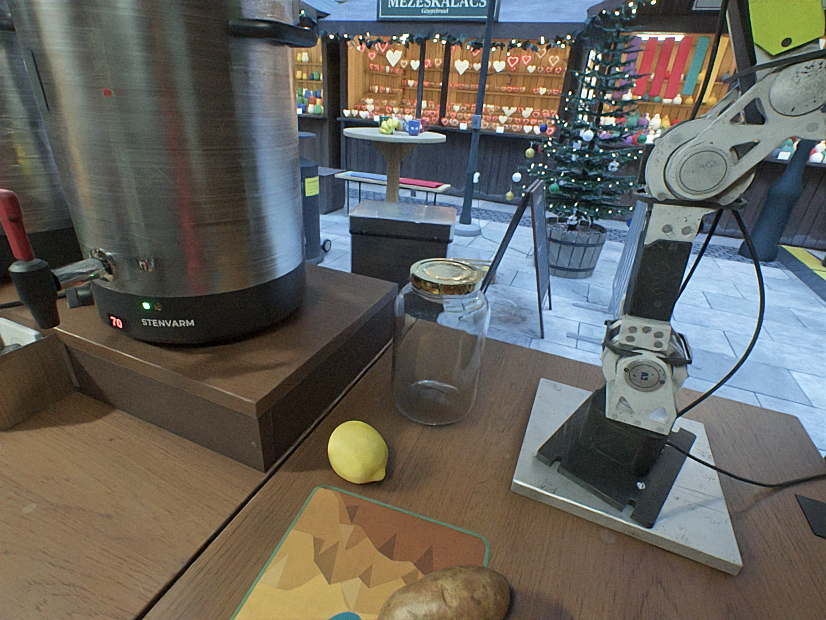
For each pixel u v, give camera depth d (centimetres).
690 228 37.2
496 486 47.5
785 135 31.5
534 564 39.7
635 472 46.5
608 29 307.0
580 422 54.0
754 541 43.3
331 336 54.9
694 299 343.6
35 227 60.8
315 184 336.0
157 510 42.2
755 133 32.2
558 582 38.3
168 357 48.5
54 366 53.7
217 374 46.3
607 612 36.3
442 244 175.8
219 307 47.8
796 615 37.1
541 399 59.1
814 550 42.8
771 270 422.2
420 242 176.6
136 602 34.7
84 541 39.0
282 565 38.0
